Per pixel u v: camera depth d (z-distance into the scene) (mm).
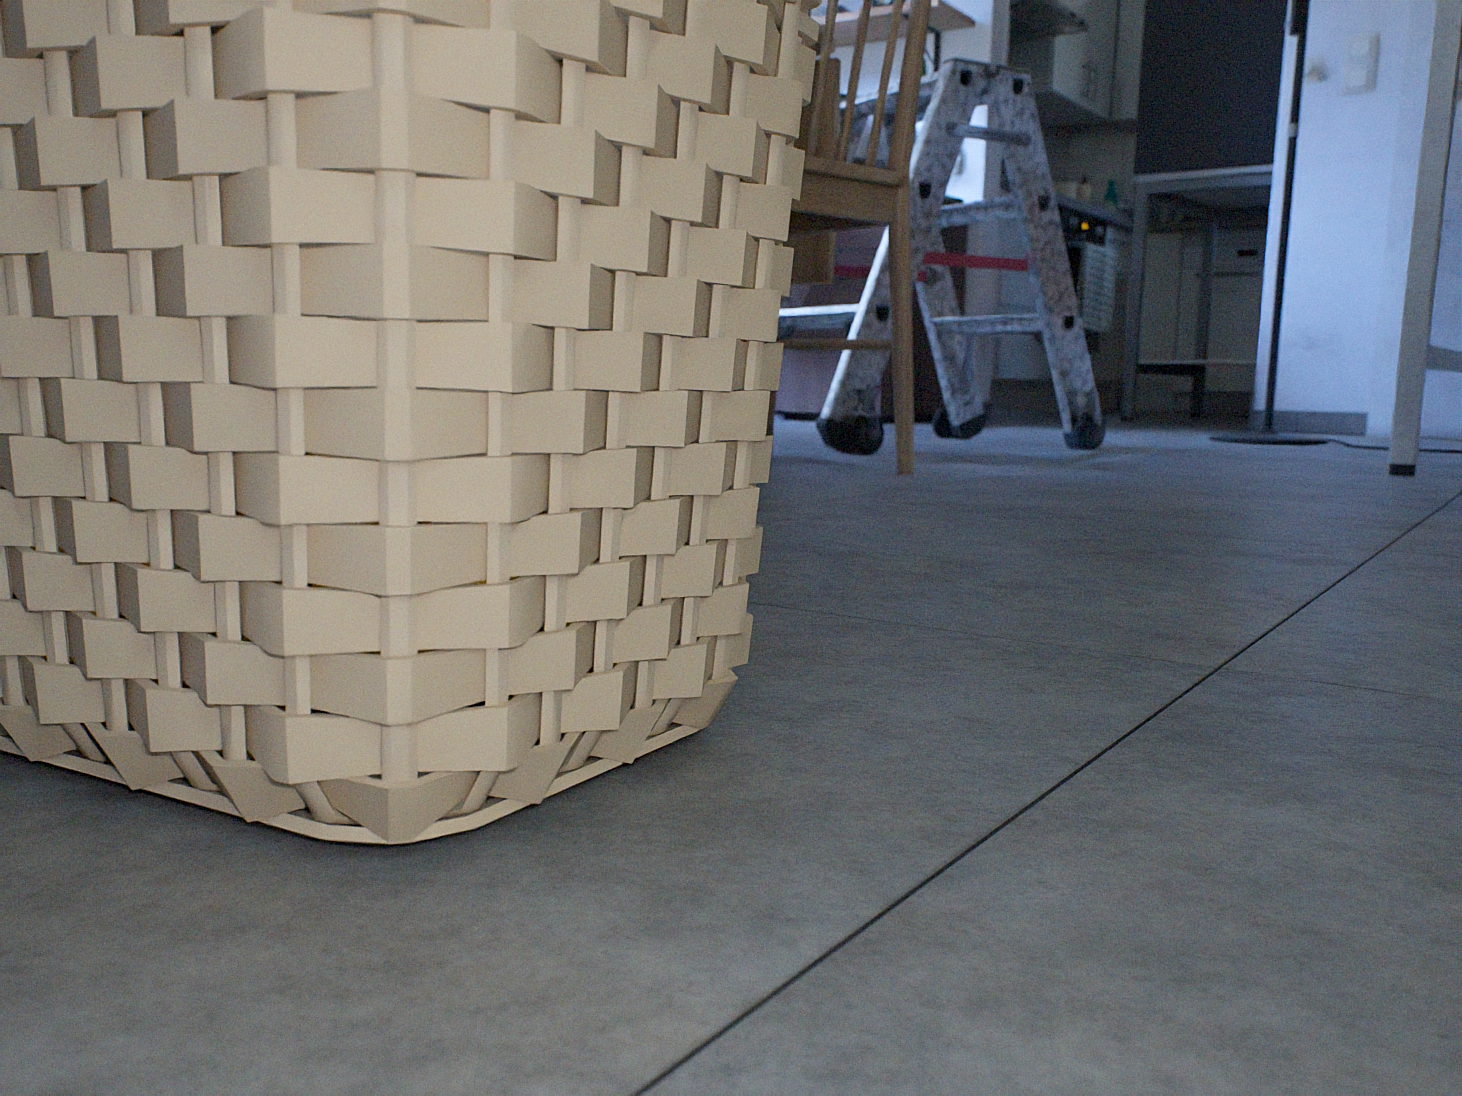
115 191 358
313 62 323
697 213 420
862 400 2458
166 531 383
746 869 385
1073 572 997
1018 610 828
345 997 303
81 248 381
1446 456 2776
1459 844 421
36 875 372
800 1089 268
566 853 395
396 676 354
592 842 405
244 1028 288
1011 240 4953
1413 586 962
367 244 329
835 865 390
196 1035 285
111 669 402
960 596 876
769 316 475
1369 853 411
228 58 336
